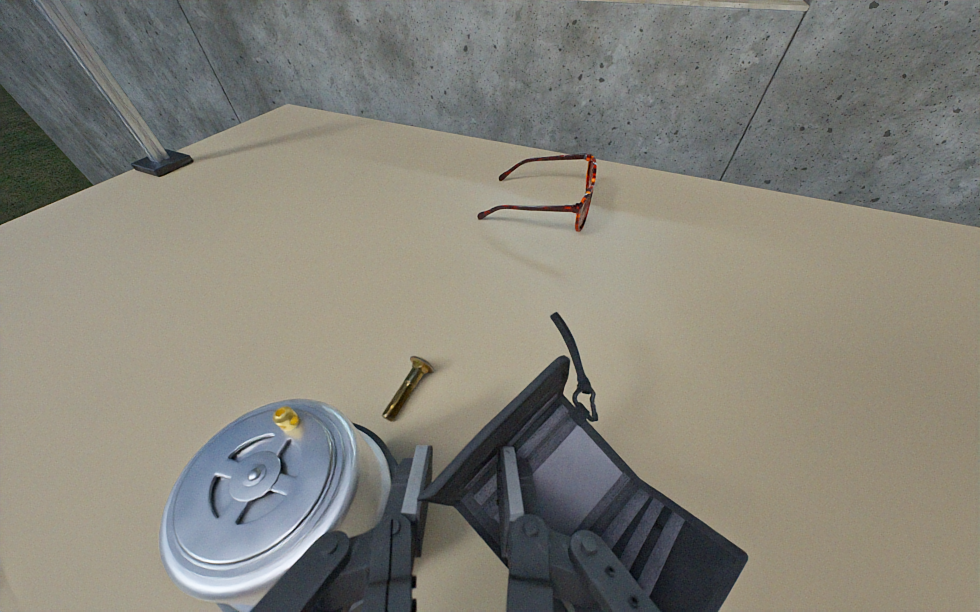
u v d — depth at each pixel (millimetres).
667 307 354
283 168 564
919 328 334
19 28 1052
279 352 321
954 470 248
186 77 931
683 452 258
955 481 243
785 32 465
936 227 442
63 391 296
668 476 247
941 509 232
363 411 282
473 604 201
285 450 146
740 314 347
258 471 136
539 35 571
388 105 762
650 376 301
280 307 359
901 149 501
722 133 568
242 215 474
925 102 461
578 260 405
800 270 390
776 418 275
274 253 418
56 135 1425
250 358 317
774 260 402
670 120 583
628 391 292
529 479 145
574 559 111
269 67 811
